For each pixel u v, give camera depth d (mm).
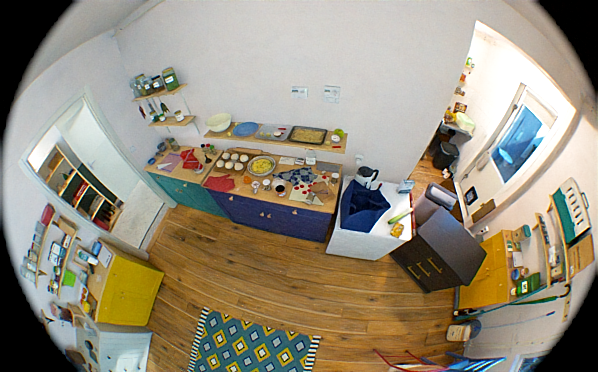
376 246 1466
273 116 1311
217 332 1309
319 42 793
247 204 1537
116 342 536
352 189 1285
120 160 2127
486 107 1666
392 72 838
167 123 1375
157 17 597
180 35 774
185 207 2308
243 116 1362
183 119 1386
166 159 1698
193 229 2099
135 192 2468
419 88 861
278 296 1635
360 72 896
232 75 1059
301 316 1497
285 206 1393
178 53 905
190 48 875
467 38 477
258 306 1555
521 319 450
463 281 1014
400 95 942
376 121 1149
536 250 703
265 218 1706
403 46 686
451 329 1119
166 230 2062
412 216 1394
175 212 2250
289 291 1673
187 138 1734
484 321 943
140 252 1655
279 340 1312
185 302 1489
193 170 1578
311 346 1268
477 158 2021
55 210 533
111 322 668
